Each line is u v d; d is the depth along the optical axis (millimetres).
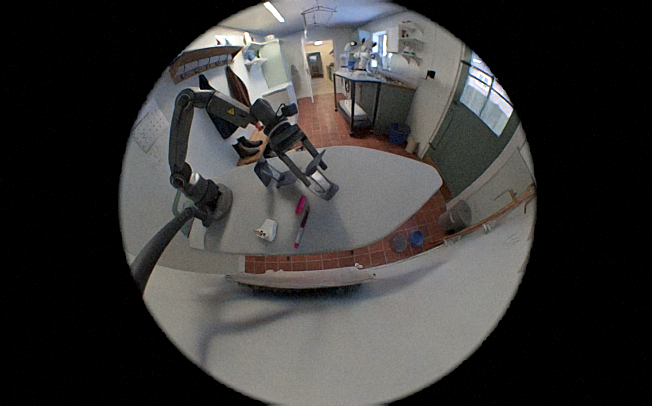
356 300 307
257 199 362
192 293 165
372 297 303
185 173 189
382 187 338
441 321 72
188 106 88
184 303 88
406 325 111
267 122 227
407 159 383
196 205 261
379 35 799
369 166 378
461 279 150
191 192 222
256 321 165
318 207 328
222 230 322
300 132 267
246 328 124
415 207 299
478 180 587
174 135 100
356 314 211
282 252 282
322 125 2078
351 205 322
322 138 1862
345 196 336
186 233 327
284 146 250
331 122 2105
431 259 556
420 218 1119
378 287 394
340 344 107
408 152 1583
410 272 466
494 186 385
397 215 295
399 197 318
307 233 299
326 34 1233
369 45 609
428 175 344
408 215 292
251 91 1267
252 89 1279
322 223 307
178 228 107
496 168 323
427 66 545
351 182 355
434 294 169
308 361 68
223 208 332
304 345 106
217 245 298
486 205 504
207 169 741
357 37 1048
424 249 966
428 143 1232
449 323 56
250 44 533
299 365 58
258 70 1269
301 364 60
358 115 1618
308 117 2319
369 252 1044
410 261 783
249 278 437
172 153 120
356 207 318
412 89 1014
